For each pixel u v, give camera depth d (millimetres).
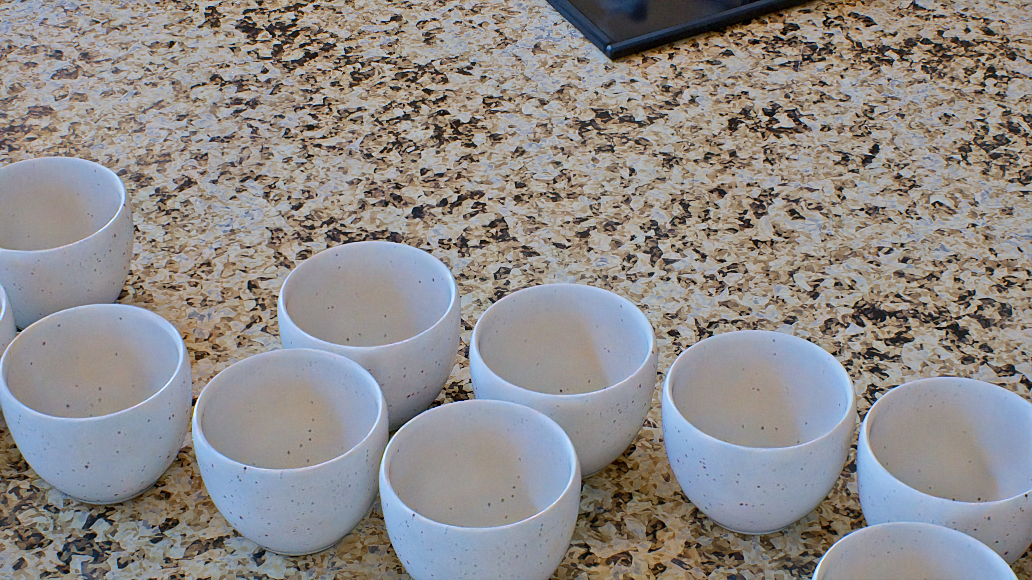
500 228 1203
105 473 991
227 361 1112
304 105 1306
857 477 969
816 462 960
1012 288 1156
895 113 1294
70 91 1321
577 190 1232
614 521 1015
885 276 1165
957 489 1009
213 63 1345
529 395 983
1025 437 982
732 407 1037
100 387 1058
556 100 1308
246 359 1003
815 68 1335
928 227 1201
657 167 1250
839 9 1392
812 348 1008
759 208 1217
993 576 901
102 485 998
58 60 1350
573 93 1314
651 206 1219
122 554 1000
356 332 1097
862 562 919
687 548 1000
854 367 1104
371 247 1076
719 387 1031
